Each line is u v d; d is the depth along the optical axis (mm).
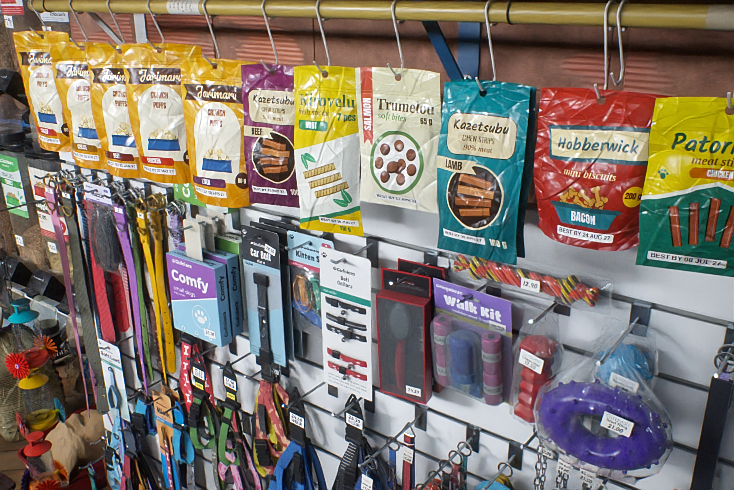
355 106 972
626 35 912
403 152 927
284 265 1296
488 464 1206
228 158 1126
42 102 1391
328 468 1472
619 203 760
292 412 1312
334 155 991
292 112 1032
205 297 1343
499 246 861
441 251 1154
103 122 1278
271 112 1045
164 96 1177
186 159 1208
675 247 736
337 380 1259
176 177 1224
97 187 1552
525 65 1003
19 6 2232
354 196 1010
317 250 1233
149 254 1504
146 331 1666
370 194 976
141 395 1725
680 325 935
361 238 1232
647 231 745
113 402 1770
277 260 1268
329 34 1199
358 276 1153
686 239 723
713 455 903
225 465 1521
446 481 1152
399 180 936
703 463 914
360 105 944
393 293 1115
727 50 845
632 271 954
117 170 1301
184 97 1145
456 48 1061
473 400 1185
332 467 1463
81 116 1333
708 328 914
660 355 964
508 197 837
